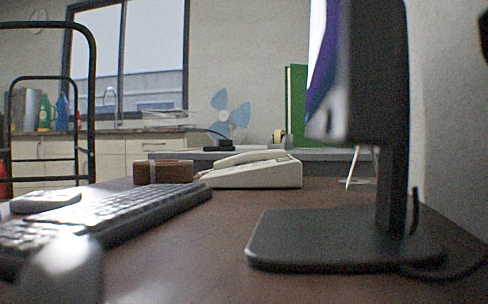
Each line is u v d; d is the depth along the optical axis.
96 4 3.093
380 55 0.114
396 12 0.113
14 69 3.235
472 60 0.344
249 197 0.628
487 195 0.314
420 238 0.305
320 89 0.223
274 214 0.432
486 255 0.202
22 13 3.201
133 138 2.351
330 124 0.141
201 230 0.402
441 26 0.435
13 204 0.433
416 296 0.211
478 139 0.340
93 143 1.182
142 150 2.342
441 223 0.398
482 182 0.328
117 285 0.237
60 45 3.099
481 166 0.332
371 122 0.116
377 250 0.280
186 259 0.302
